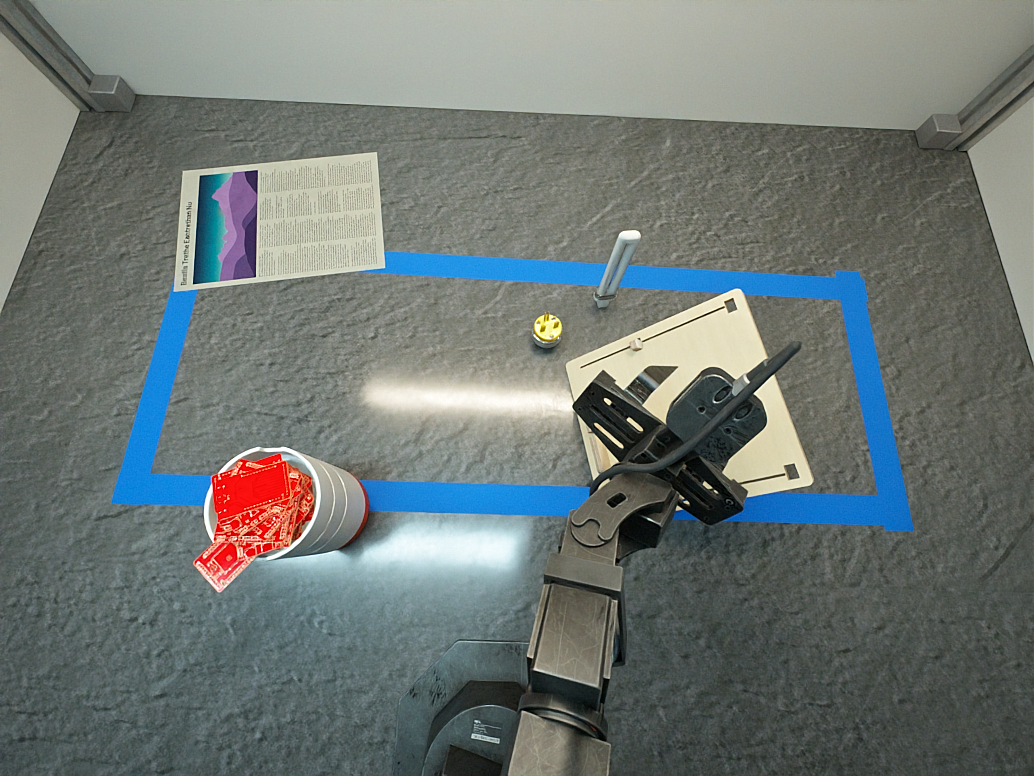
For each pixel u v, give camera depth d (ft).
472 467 1.963
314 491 1.464
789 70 2.254
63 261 2.201
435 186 2.375
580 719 0.731
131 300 2.150
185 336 2.104
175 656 1.733
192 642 1.748
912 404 2.091
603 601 0.791
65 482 1.906
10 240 2.145
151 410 2.001
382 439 1.989
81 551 1.831
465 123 2.498
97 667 1.717
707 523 1.250
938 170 2.480
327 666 1.735
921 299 2.249
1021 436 2.059
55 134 2.333
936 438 2.047
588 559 0.934
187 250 2.231
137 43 2.233
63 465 1.926
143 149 2.399
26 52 2.156
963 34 2.069
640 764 1.668
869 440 2.036
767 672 1.764
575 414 2.041
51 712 1.672
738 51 2.174
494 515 1.908
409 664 1.743
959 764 1.691
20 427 1.968
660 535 1.048
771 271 2.275
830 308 2.223
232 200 2.319
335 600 1.801
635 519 1.060
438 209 2.335
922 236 2.355
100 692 1.694
